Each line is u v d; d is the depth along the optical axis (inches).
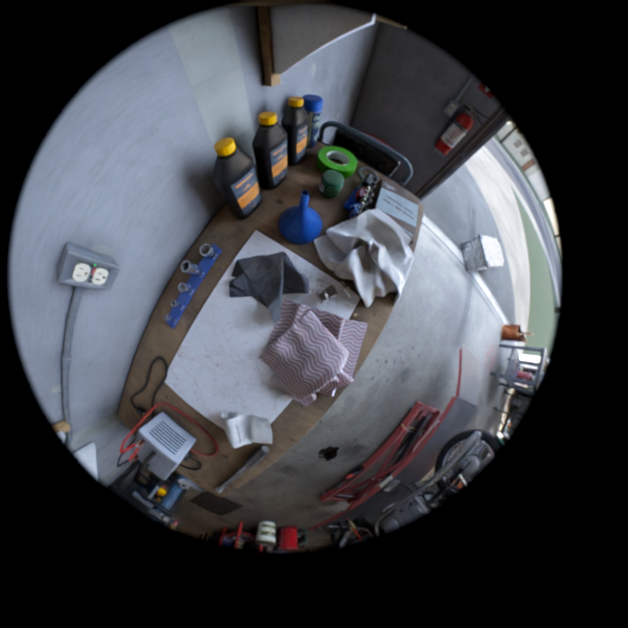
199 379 13.98
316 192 17.70
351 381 12.97
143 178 7.43
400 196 16.73
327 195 16.96
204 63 4.07
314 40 3.66
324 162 16.91
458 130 14.24
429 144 25.13
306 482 34.90
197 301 15.64
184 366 14.23
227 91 7.29
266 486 34.42
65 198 3.02
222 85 6.53
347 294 14.97
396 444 33.83
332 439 40.37
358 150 19.14
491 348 41.50
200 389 13.75
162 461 7.21
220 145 8.67
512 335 32.88
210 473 10.92
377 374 45.06
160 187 9.22
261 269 15.55
